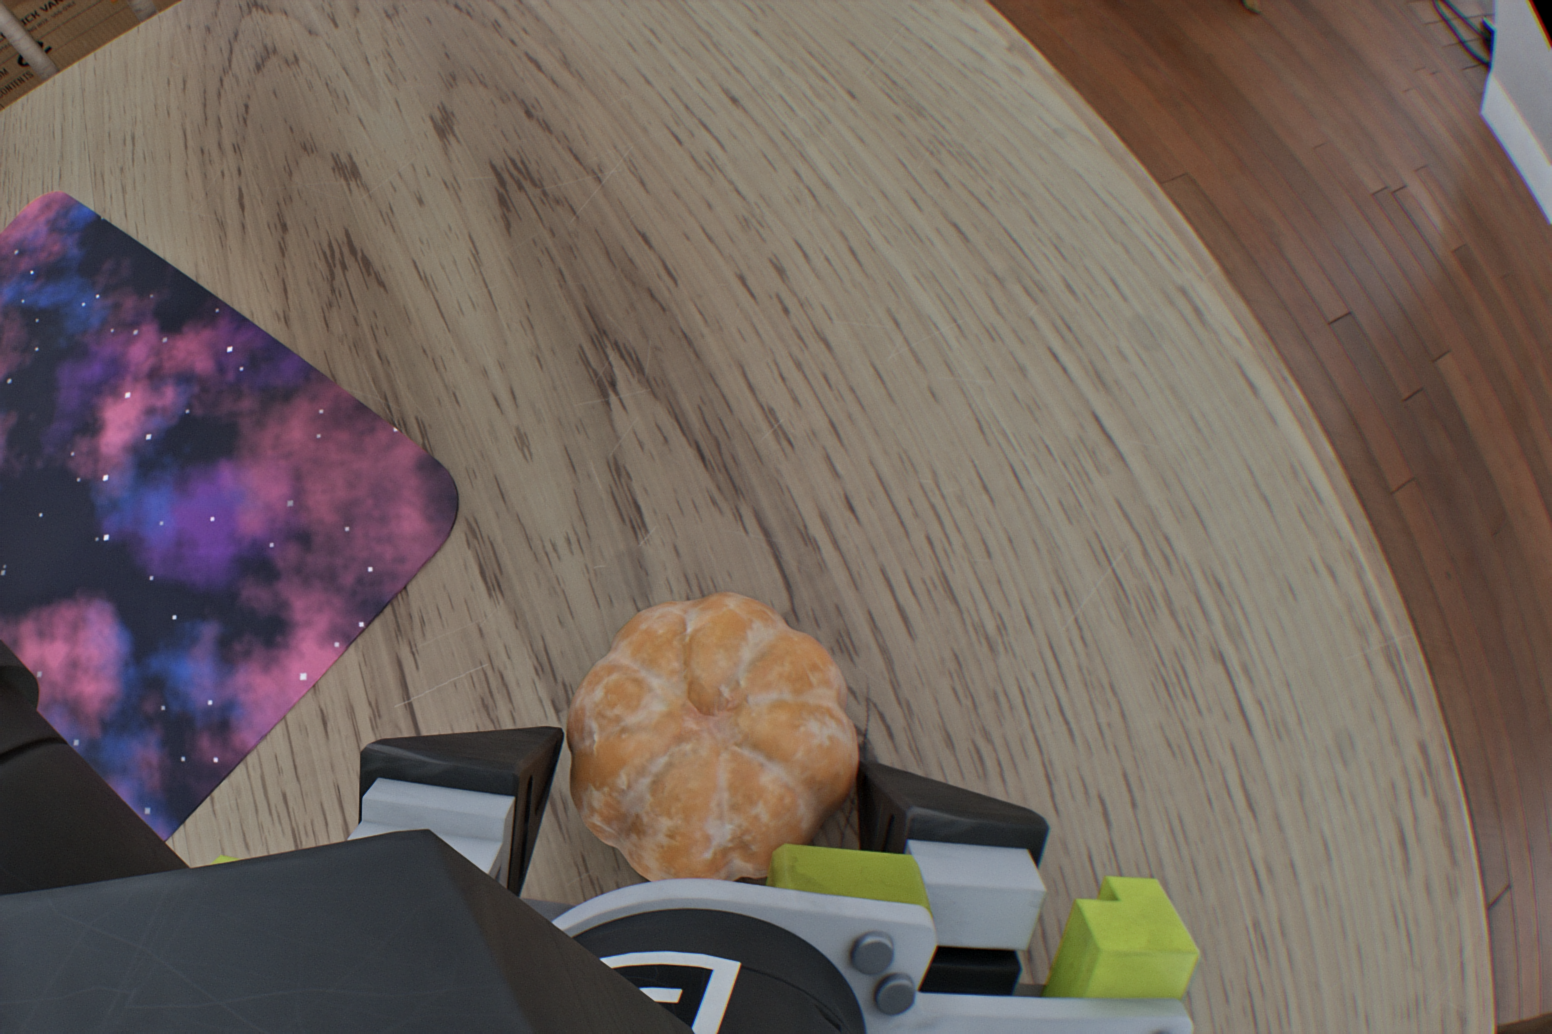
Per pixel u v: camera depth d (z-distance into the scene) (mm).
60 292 379
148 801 285
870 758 205
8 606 334
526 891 233
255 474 306
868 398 231
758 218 260
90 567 323
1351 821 134
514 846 171
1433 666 527
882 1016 115
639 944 117
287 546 293
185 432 325
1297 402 166
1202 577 174
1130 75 878
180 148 382
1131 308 199
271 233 341
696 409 252
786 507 233
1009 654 196
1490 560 485
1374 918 122
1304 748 147
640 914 124
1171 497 183
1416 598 557
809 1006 104
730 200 266
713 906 120
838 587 221
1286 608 158
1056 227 215
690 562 240
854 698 211
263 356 321
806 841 184
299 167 347
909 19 255
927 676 204
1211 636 169
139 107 406
